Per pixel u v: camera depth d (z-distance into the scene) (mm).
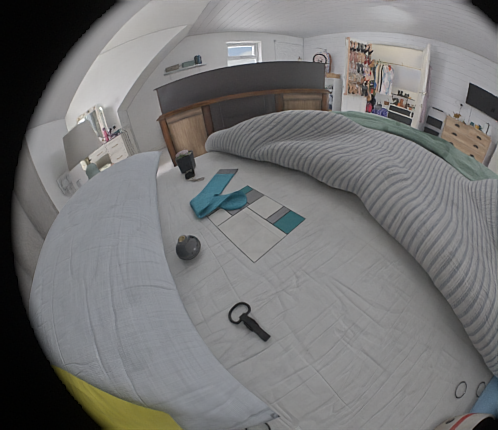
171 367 67
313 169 362
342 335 177
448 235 183
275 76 989
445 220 207
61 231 82
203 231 300
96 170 435
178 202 367
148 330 79
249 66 885
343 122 485
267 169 455
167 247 270
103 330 54
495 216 179
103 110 978
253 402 74
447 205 249
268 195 371
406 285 216
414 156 409
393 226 248
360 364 147
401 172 294
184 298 206
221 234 295
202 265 248
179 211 342
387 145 451
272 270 246
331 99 3407
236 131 441
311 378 140
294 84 1066
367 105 4469
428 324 166
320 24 1850
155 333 81
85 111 708
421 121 2162
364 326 182
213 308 200
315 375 142
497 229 168
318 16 1477
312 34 2530
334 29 2050
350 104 3040
